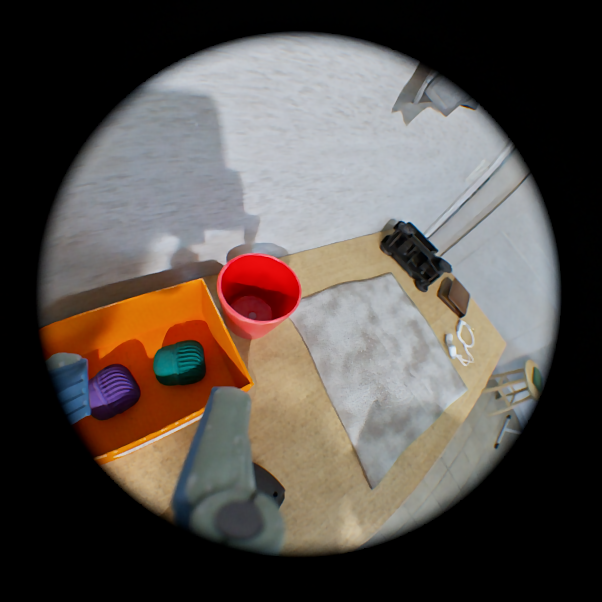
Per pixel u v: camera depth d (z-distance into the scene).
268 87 0.184
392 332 0.445
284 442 0.287
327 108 0.233
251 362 0.328
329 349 0.377
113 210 0.202
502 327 1.531
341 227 0.493
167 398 0.266
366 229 0.573
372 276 0.519
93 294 0.271
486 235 1.476
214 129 0.194
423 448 0.342
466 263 1.645
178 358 0.254
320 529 0.241
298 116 0.225
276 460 0.272
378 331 0.434
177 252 0.300
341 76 0.205
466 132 0.411
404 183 0.471
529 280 1.311
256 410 0.297
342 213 0.445
